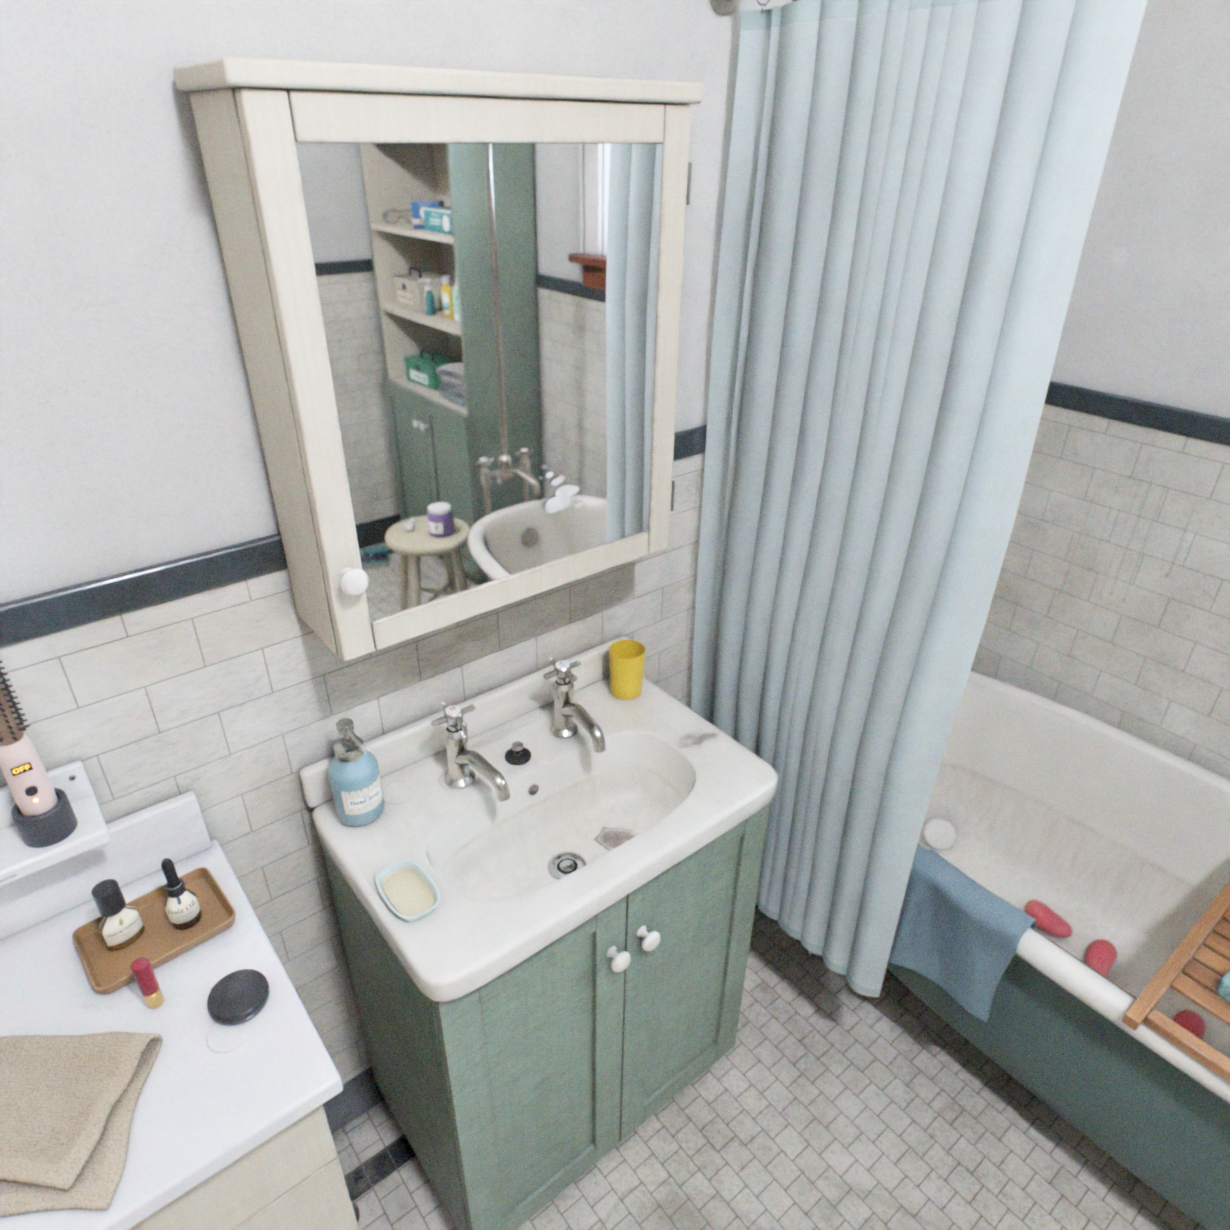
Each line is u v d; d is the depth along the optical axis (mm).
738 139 1269
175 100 858
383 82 805
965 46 961
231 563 1074
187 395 977
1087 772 1937
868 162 1093
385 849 1221
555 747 1427
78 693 1027
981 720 2081
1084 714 1940
